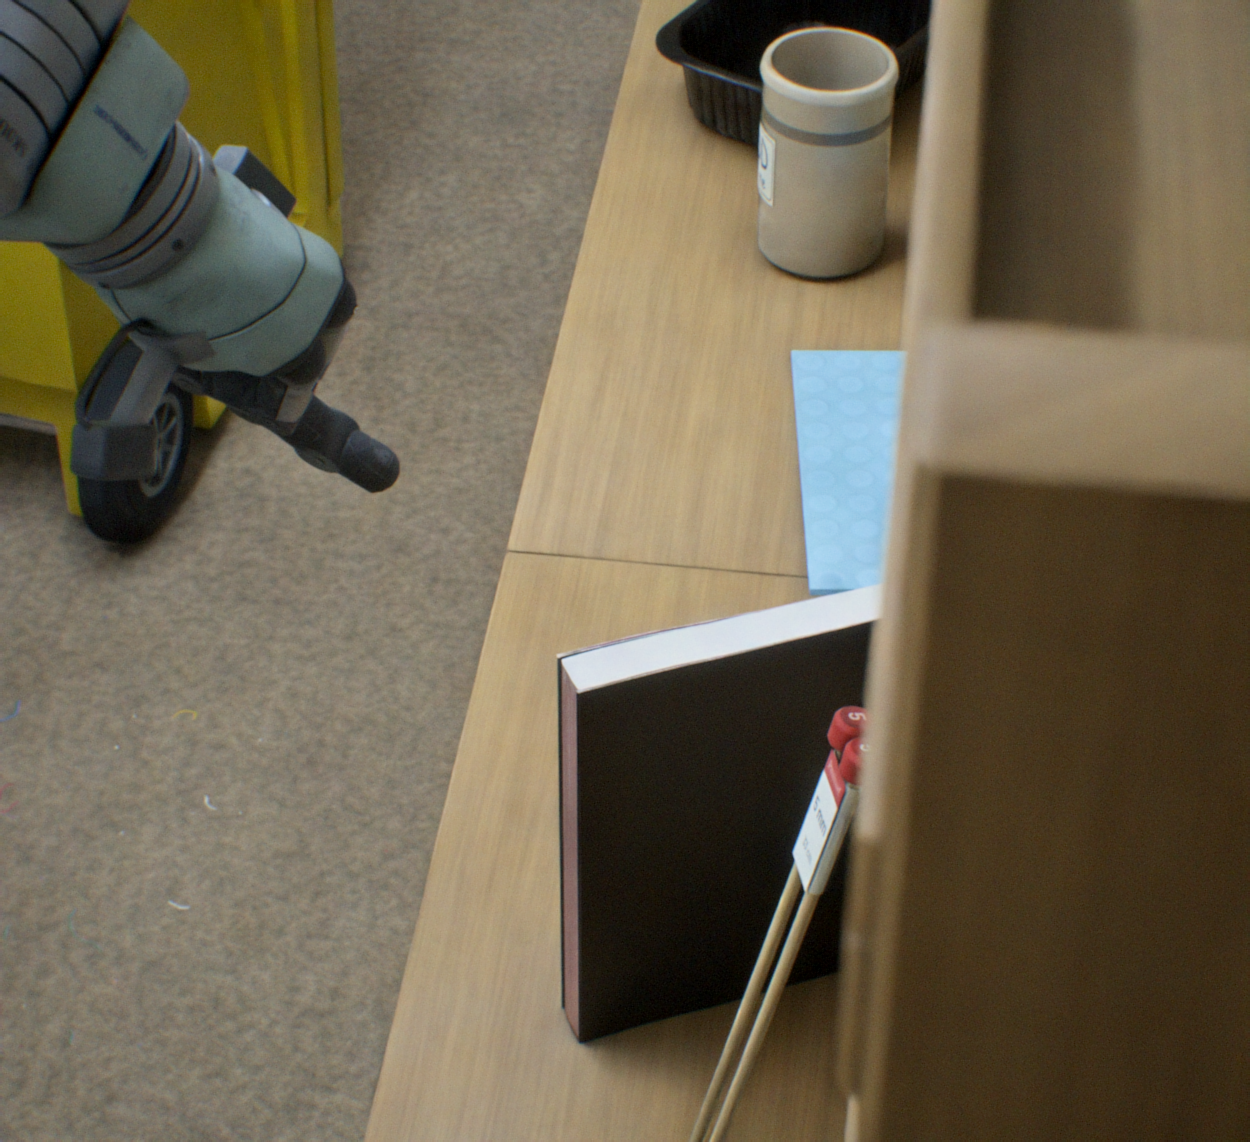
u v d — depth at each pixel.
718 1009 1.370
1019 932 0.207
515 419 3.109
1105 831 0.200
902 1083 0.219
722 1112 1.141
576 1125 1.318
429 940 1.400
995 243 0.307
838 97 1.714
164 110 0.965
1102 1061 0.215
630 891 1.303
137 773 2.714
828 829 1.052
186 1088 2.438
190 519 2.984
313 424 1.115
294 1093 2.436
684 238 1.833
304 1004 2.509
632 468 1.665
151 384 1.012
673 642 1.241
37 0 0.921
